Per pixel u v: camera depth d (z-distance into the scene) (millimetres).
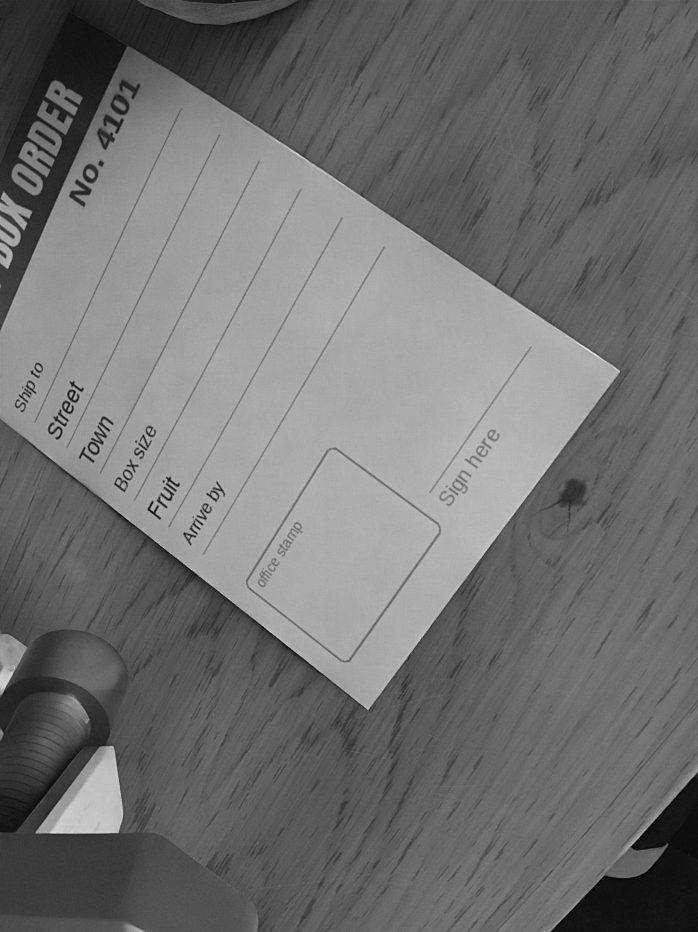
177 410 283
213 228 265
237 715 301
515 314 240
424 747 279
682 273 225
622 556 245
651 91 218
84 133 273
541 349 240
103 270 281
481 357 246
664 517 239
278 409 271
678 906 1062
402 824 288
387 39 237
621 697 254
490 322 243
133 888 122
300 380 266
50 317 292
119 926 114
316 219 254
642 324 231
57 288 289
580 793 264
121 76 265
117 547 304
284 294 262
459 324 246
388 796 288
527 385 243
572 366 238
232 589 290
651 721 252
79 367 292
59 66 272
